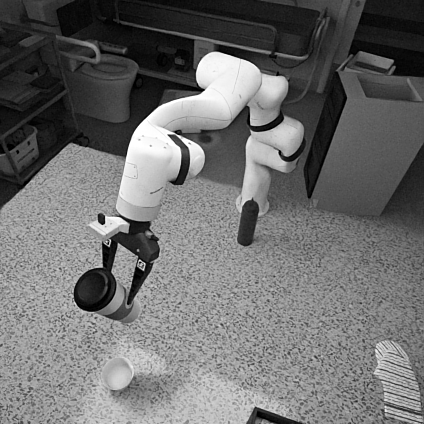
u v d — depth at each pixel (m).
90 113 3.188
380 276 1.164
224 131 3.147
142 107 3.359
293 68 3.164
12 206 1.310
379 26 4.456
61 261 1.156
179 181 0.632
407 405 0.899
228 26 2.842
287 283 1.133
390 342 1.008
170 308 1.059
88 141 2.928
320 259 1.201
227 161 2.868
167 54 4.044
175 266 1.160
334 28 3.234
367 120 1.977
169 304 1.068
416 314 1.077
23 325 1.007
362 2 3.056
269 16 3.241
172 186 1.414
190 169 0.636
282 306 1.078
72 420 0.853
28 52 2.097
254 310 1.065
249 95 0.749
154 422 0.857
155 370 0.938
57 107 3.261
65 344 0.975
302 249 1.227
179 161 0.606
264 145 1.115
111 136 3.034
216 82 0.725
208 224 1.287
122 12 3.049
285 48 2.791
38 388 0.898
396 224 2.475
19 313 1.031
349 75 2.061
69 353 0.959
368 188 2.340
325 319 1.054
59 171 1.448
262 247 1.226
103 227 0.576
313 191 2.399
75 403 0.878
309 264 1.186
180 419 0.863
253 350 0.984
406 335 1.030
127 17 3.118
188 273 1.144
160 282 1.118
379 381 0.941
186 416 0.868
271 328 1.029
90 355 0.958
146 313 1.046
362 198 2.409
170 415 0.868
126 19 3.135
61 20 2.575
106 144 2.957
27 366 0.933
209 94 0.698
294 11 3.136
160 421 0.859
